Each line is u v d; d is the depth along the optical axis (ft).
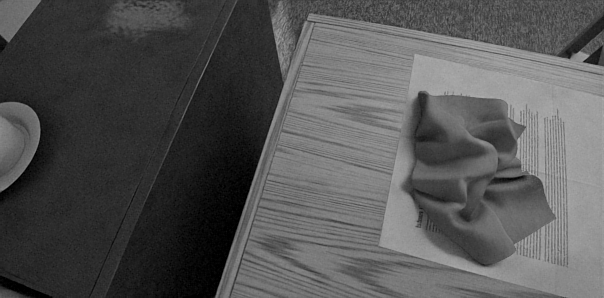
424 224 1.175
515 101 1.370
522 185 1.140
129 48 1.598
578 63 1.448
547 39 4.482
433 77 1.439
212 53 1.561
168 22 1.654
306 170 1.285
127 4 1.735
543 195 1.159
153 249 1.394
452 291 1.077
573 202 1.177
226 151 2.038
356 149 1.312
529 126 1.318
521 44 4.461
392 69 1.468
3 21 3.143
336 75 1.468
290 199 1.239
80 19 1.709
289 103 1.422
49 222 1.241
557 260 1.096
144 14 1.689
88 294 1.123
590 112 1.332
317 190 1.249
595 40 4.447
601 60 3.061
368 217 1.197
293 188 1.257
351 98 1.413
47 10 1.758
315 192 1.246
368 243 1.158
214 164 1.888
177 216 1.559
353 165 1.284
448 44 1.526
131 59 1.567
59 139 1.398
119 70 1.542
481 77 1.429
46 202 1.277
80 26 1.686
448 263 1.114
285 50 4.587
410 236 1.160
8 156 1.284
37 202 1.278
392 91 1.419
